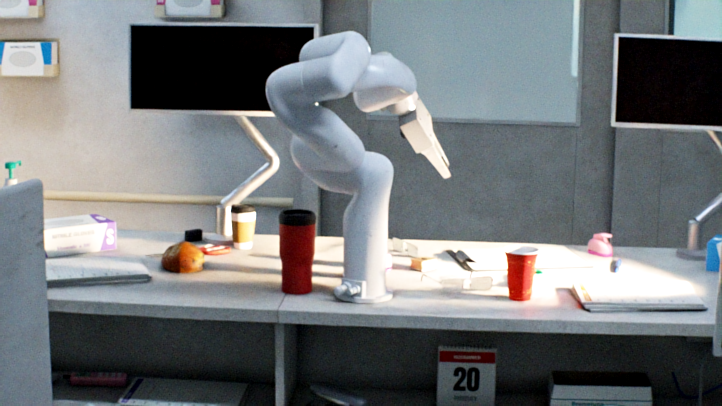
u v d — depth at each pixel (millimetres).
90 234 3203
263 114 3251
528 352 2985
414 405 2909
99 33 4791
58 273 2921
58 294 2811
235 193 3340
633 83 3166
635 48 3149
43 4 4782
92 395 2913
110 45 4796
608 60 4630
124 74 4813
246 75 3235
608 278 3048
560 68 4663
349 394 2824
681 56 3144
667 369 2968
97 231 3213
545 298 2864
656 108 3173
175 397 2887
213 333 3033
